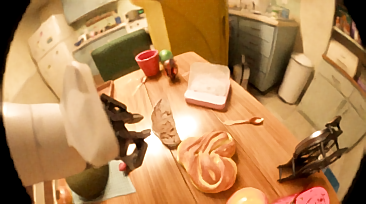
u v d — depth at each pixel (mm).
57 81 1329
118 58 748
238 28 1187
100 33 1527
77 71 71
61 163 53
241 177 229
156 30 1115
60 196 147
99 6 1340
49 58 1044
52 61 1107
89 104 68
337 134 90
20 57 485
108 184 237
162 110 387
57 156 51
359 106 259
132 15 1726
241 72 1107
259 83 1251
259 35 965
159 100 417
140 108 424
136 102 449
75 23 1431
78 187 166
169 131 330
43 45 856
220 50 1085
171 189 232
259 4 906
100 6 1366
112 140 71
